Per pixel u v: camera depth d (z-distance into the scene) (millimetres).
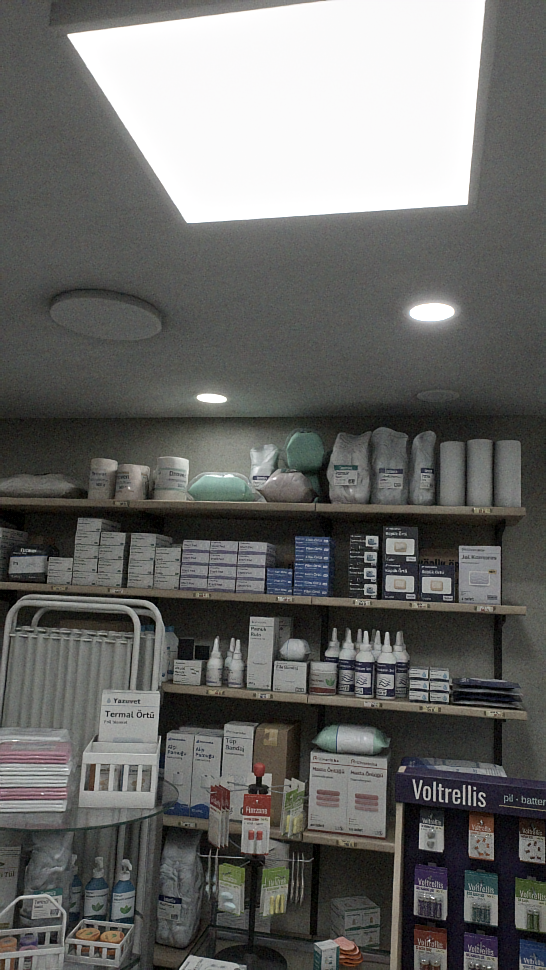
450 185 1230
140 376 2515
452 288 1704
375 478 2611
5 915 1999
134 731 2128
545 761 2557
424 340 2045
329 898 2631
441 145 1124
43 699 2493
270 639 2511
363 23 895
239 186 1263
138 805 1940
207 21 904
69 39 944
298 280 1701
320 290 1750
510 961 1871
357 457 2575
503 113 1096
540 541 2682
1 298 1893
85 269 1698
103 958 1856
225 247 1558
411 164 1176
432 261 1575
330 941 2005
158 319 1919
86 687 2475
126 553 2705
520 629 2646
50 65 1042
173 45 946
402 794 1921
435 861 1956
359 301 1802
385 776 2367
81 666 2488
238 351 2211
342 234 1479
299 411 2877
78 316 1924
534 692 2601
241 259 1610
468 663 2664
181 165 1210
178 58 969
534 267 1580
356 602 2447
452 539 2749
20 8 942
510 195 1311
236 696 2480
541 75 1014
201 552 2619
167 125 1108
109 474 2783
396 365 2269
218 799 1989
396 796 1924
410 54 942
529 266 1577
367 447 2625
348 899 2490
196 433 3039
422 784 1912
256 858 2026
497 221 1401
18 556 2783
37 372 2527
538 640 2627
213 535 2949
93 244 1573
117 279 1744
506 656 2641
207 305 1873
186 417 3060
